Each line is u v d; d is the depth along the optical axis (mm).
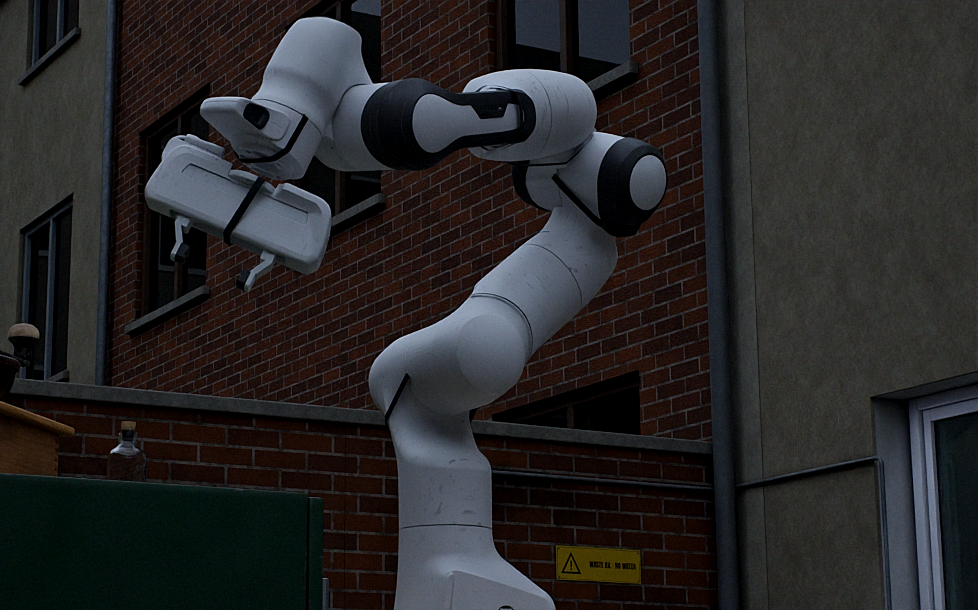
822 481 8503
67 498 1829
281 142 2225
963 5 8081
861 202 8478
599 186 2543
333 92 2271
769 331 8910
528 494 8581
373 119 2249
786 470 8711
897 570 8198
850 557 8306
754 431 8922
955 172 8017
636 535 8814
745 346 9040
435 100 2264
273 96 2244
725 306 9099
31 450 2147
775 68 9072
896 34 8403
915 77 8276
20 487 1810
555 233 2583
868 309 8370
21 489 1810
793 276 8808
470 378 2383
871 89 8500
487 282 2525
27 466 2136
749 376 8993
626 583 8740
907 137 8278
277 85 2254
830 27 8773
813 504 8537
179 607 1862
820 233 8683
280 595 1914
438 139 2264
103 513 1843
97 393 7693
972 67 7999
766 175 9045
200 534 1886
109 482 1852
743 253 9123
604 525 8742
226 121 2219
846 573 8317
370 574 8138
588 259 2574
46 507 1818
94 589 1825
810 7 8905
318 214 2223
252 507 1917
